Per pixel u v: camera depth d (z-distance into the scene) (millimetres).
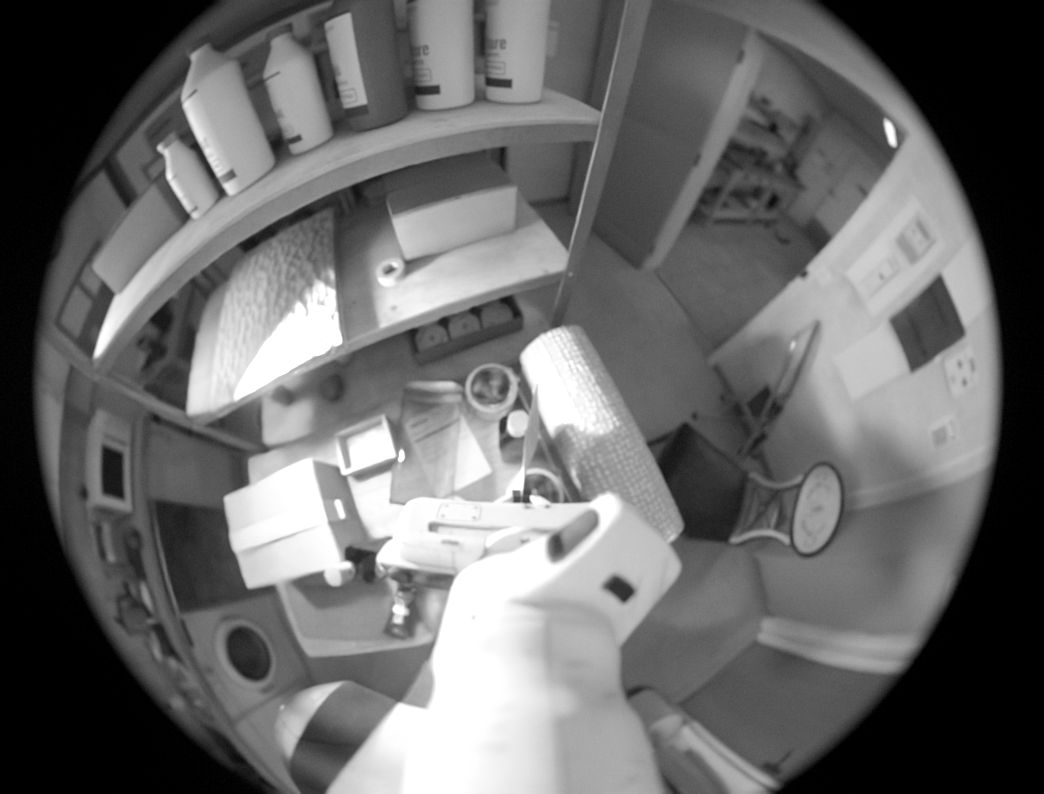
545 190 2266
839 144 1465
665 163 1339
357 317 492
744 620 1105
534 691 56
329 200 1517
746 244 2550
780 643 797
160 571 360
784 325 1148
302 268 506
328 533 444
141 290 148
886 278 434
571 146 1891
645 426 1637
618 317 1937
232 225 188
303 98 166
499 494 647
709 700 755
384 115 232
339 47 124
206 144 117
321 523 451
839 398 886
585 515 123
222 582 697
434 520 198
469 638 82
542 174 2090
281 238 554
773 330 1233
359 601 509
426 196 455
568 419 545
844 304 742
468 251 566
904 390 469
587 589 101
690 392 1740
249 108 131
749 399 1259
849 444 838
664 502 466
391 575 148
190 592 457
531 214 627
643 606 106
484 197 481
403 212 435
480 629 85
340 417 734
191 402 395
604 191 1903
